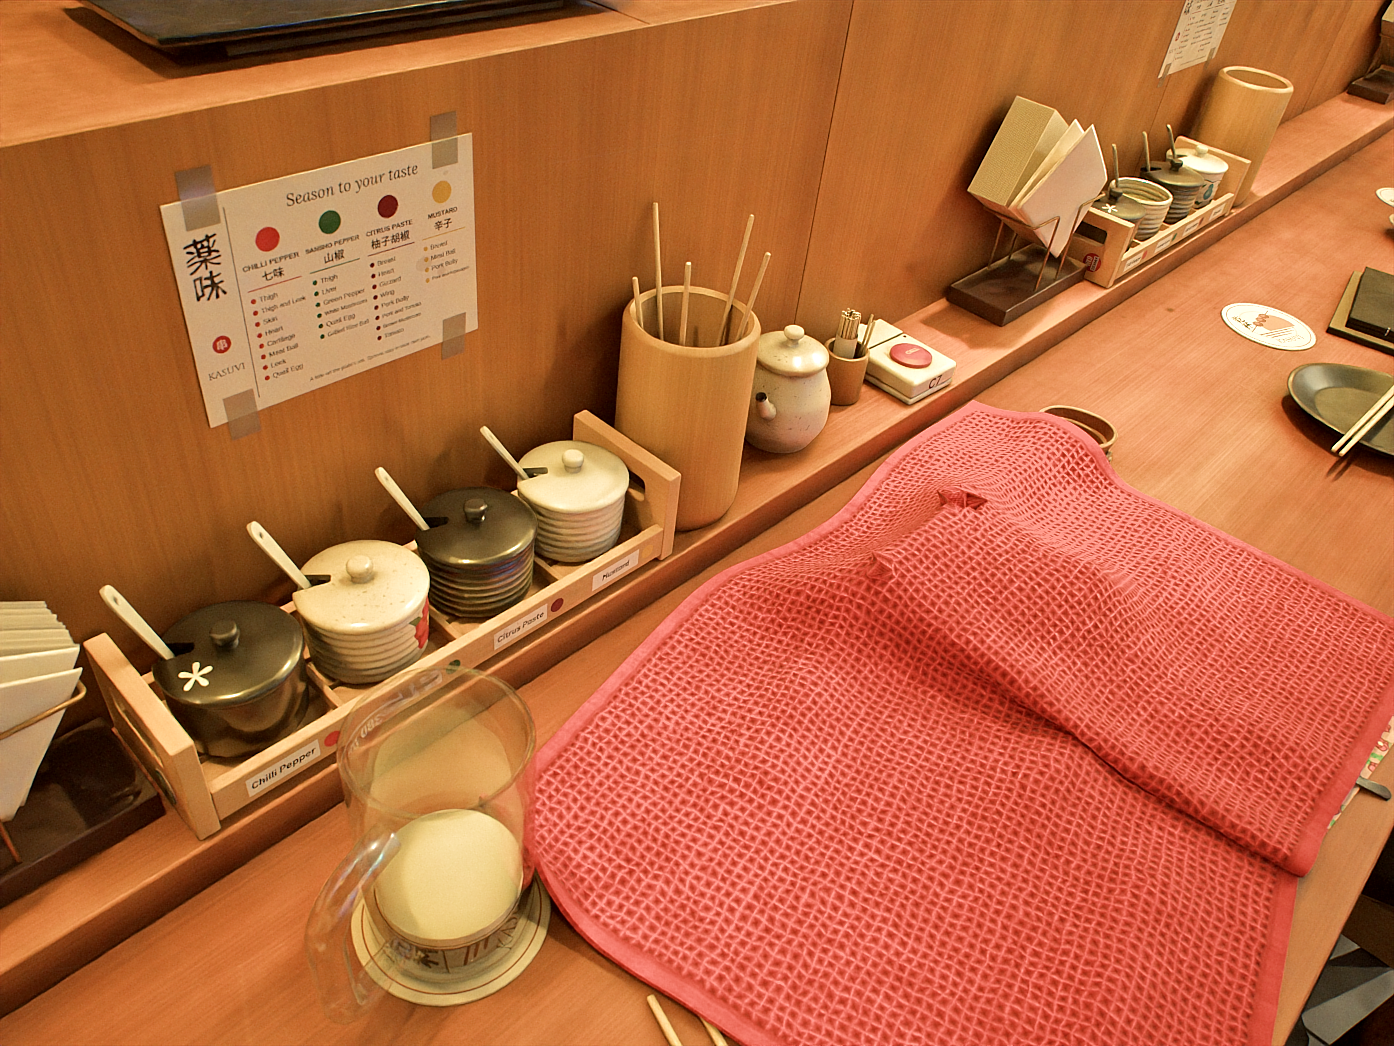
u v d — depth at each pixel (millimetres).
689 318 686
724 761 594
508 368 621
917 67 774
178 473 494
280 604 584
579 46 538
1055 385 961
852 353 828
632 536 677
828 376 833
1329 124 1584
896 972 512
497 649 598
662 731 609
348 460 567
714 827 564
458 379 596
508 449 659
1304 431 945
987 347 944
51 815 482
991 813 583
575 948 508
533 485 627
